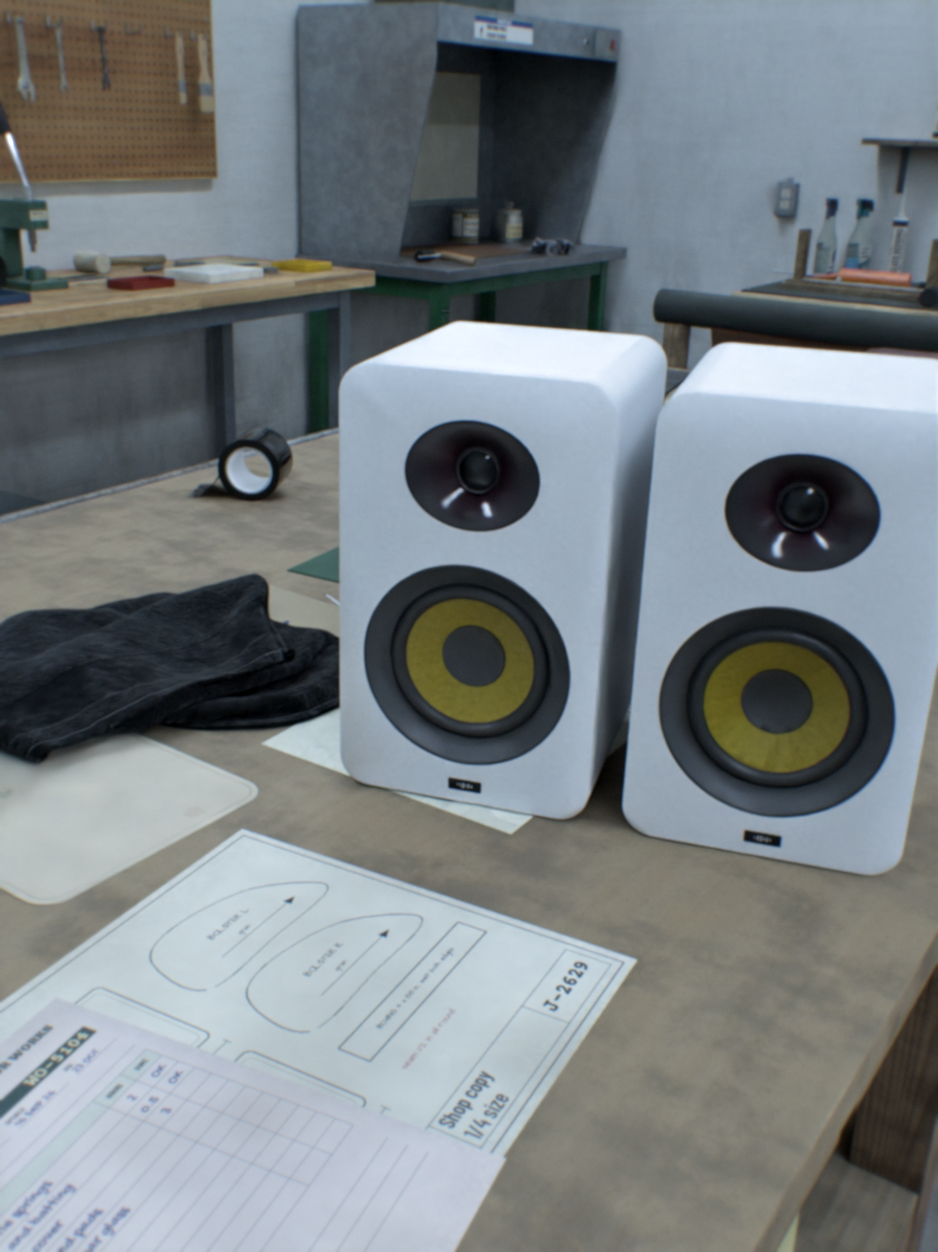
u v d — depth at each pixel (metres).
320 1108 0.658
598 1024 0.727
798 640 0.842
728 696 0.884
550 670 0.908
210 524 1.583
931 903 0.852
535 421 0.837
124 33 3.660
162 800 0.945
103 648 1.082
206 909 0.819
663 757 0.893
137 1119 0.646
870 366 0.909
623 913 0.830
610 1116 0.660
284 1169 0.619
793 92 4.626
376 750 0.961
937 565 0.793
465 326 1.020
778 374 0.867
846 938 0.812
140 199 3.875
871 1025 0.734
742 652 0.864
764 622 0.849
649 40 4.867
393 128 4.119
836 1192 1.499
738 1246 0.586
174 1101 0.659
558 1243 0.584
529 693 0.917
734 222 4.885
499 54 5.140
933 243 3.955
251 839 0.899
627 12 4.883
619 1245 0.584
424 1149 0.634
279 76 4.234
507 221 5.107
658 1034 0.721
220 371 4.218
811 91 4.590
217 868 0.864
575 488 0.845
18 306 2.967
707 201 4.921
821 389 0.822
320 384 4.633
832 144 4.602
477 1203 0.603
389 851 0.891
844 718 0.858
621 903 0.841
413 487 0.879
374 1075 0.682
